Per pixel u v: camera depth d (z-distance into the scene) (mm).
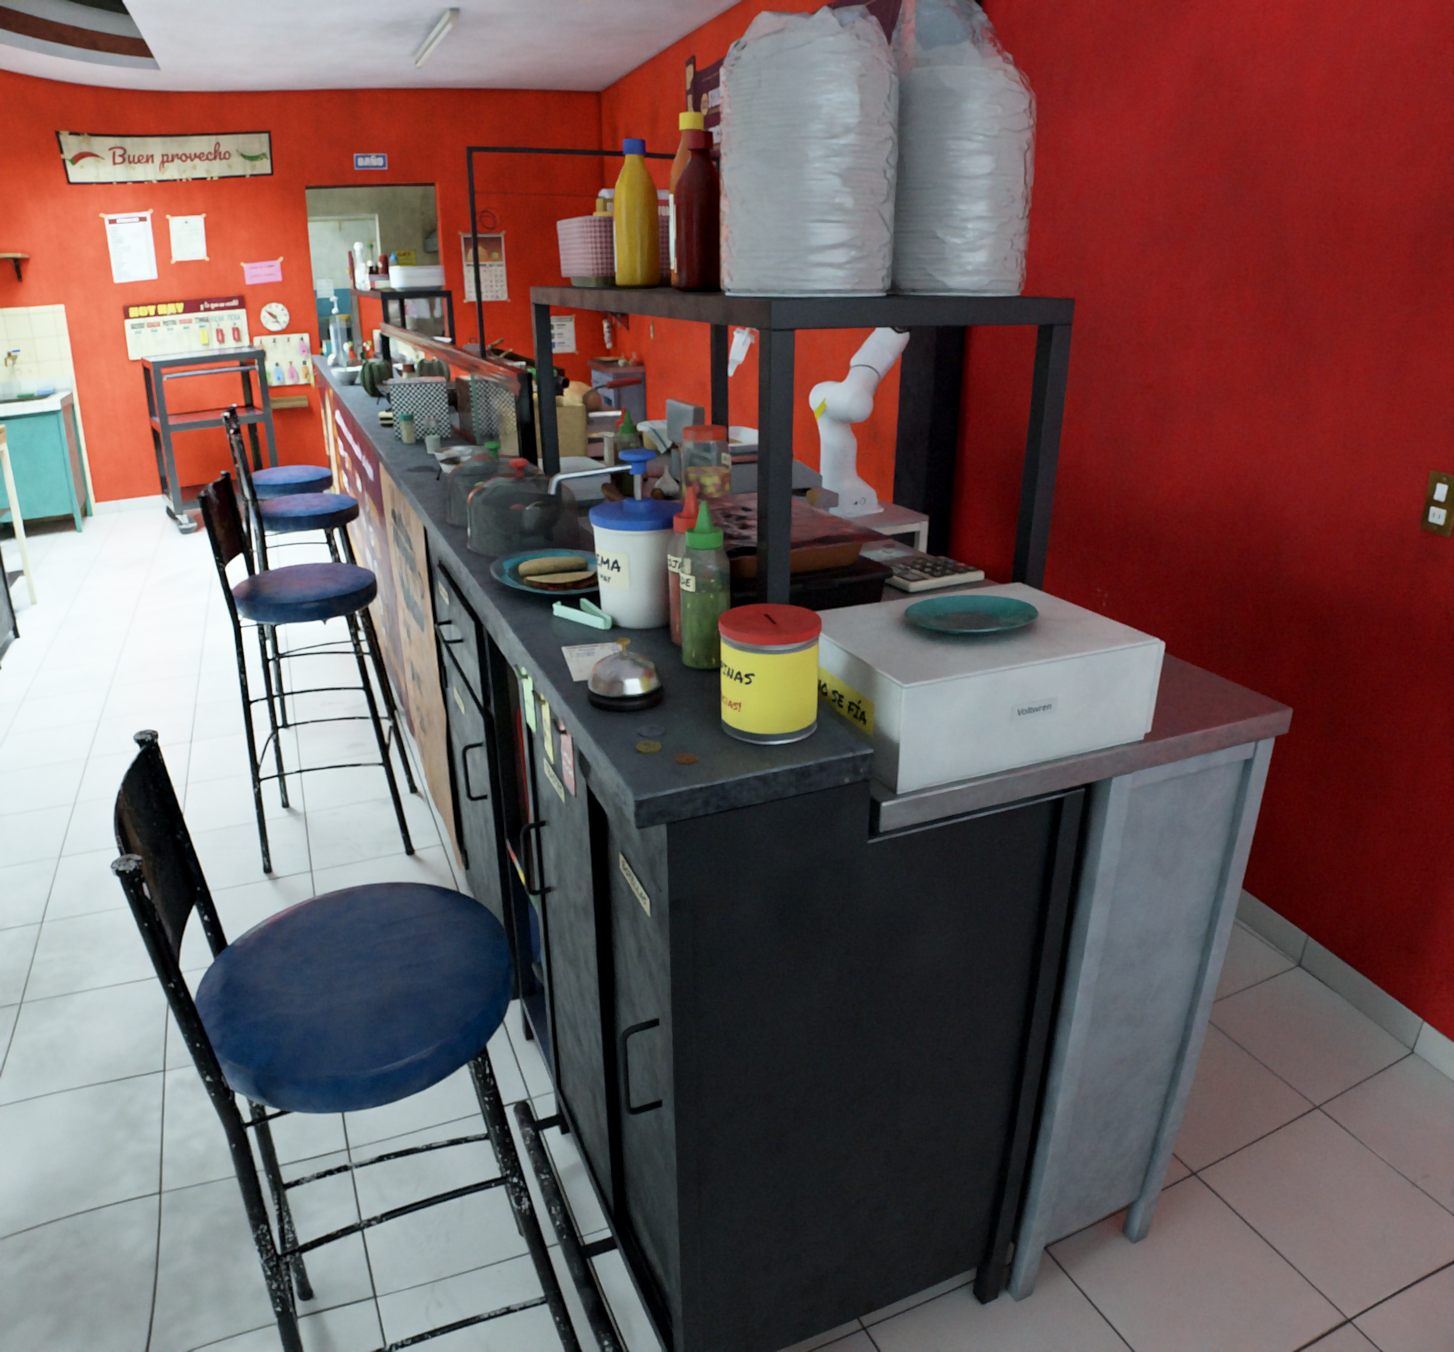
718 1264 1259
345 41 5088
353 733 3502
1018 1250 1515
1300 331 2087
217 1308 1497
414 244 10705
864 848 1066
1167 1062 1482
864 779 1033
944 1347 1471
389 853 2782
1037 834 1217
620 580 1342
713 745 1031
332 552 4035
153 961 907
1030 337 2982
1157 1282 1556
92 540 6106
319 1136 1854
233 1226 1646
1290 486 2184
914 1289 1462
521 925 2001
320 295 13633
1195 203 2301
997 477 3233
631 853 1201
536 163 7161
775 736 1027
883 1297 1437
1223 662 2445
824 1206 1301
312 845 2819
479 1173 1788
